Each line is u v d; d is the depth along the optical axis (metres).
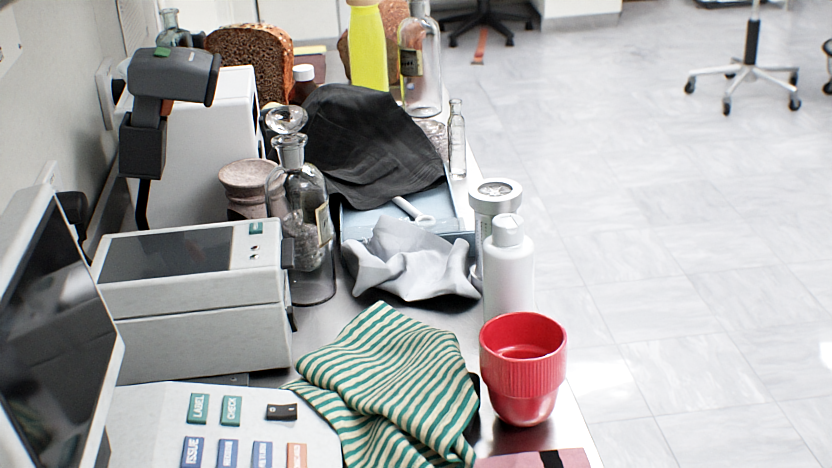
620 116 3.994
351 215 1.266
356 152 1.379
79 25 1.292
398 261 1.115
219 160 1.251
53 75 1.146
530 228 3.186
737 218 3.163
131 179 1.250
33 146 1.042
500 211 1.058
